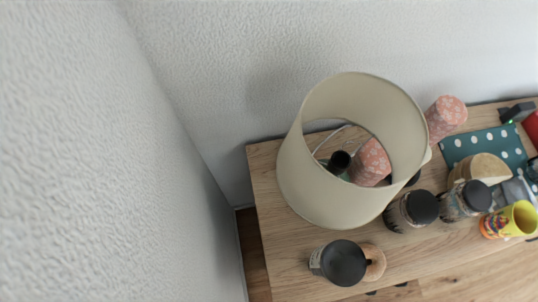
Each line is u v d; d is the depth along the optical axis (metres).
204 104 0.555
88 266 0.186
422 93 0.690
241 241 1.403
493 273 1.333
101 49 0.263
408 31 0.466
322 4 0.384
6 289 0.109
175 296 0.356
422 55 0.539
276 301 0.588
